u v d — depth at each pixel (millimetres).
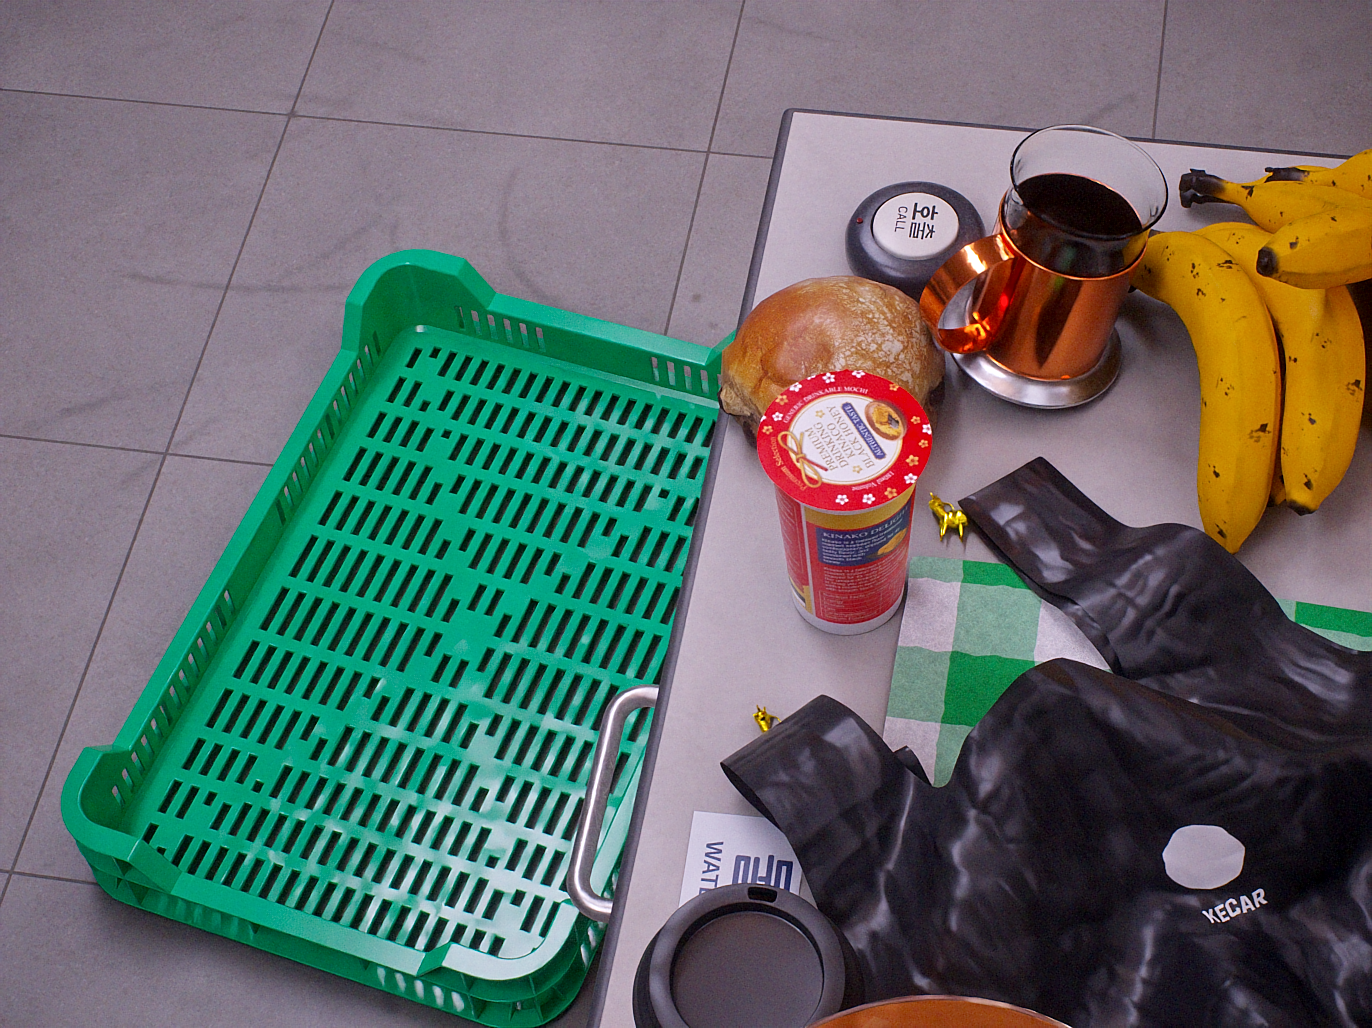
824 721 1008
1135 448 1126
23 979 1842
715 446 1142
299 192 2285
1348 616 1064
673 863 1019
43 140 2342
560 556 2034
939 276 1089
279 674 1983
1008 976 946
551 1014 1789
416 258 2103
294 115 2342
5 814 1924
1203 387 1081
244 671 1973
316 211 2270
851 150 1242
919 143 1242
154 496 2093
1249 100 2282
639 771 1846
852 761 994
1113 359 1147
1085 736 972
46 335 2203
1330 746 1001
